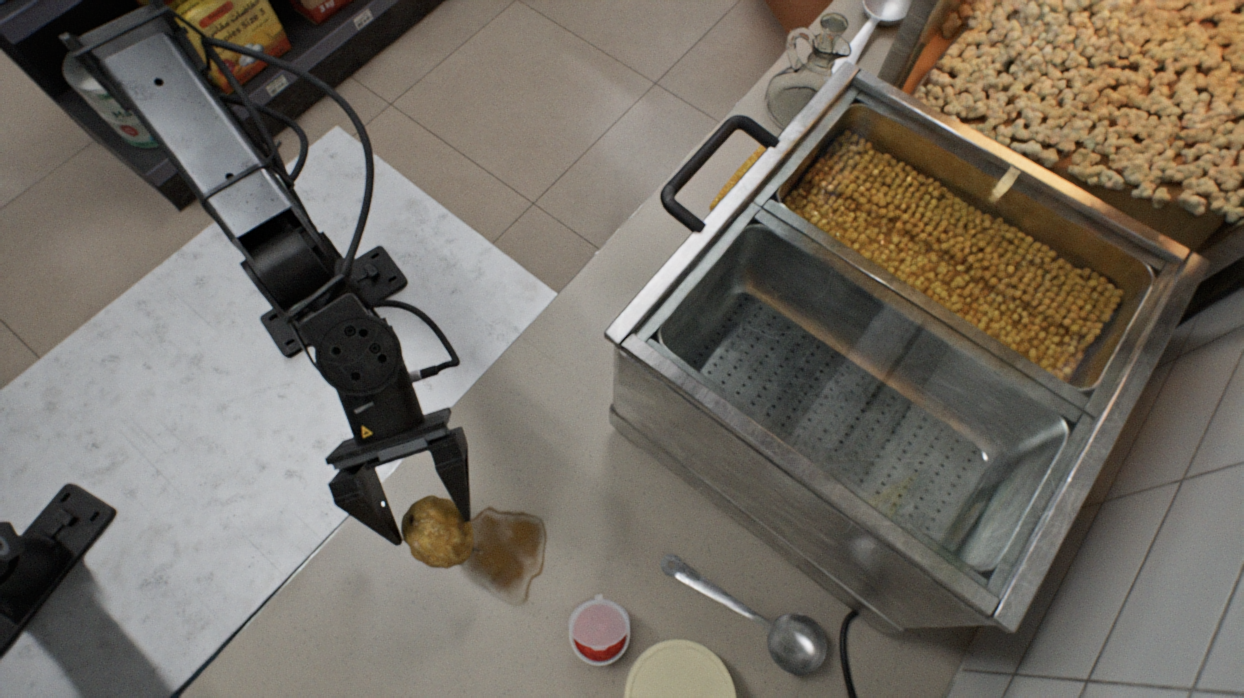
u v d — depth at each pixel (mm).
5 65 2168
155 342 893
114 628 760
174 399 863
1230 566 461
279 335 888
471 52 2213
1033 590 482
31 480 822
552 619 714
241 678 689
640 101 2143
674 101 2144
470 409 801
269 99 1932
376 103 2127
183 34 546
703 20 2279
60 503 802
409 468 774
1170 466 604
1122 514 622
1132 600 529
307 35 1977
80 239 1926
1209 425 592
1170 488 582
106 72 520
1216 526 500
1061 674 547
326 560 734
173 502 814
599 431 793
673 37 2248
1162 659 461
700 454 634
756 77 2186
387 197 985
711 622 715
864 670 699
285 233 542
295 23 1995
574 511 757
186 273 933
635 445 787
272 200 538
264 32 1852
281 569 786
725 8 2302
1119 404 537
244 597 774
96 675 742
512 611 717
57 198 1978
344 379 486
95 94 1632
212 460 834
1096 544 628
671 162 2053
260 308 914
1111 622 534
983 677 650
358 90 2146
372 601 719
